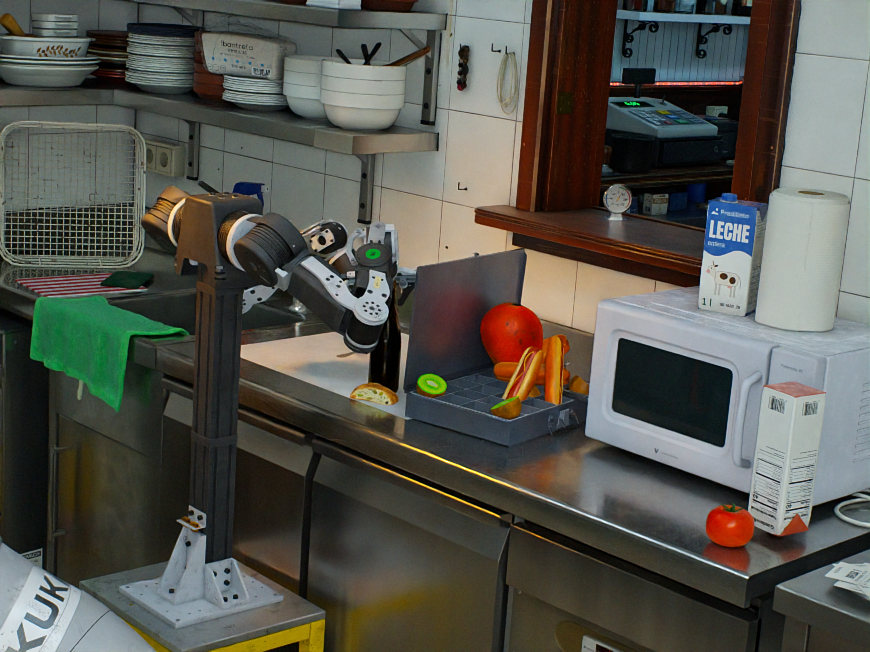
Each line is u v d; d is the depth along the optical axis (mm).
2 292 3771
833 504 2619
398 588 2864
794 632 2272
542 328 3057
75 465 3666
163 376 3338
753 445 2568
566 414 2913
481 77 3395
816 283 2619
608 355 2782
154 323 3498
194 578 2947
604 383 2793
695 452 2658
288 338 3463
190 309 3919
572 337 3263
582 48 3285
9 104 3788
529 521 2691
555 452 2791
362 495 2916
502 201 3390
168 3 3665
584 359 3246
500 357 3031
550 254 3282
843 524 2525
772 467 2406
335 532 2979
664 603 2416
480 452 2760
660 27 5859
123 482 3522
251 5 3442
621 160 5110
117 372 3415
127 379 3454
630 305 2762
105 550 3609
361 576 2937
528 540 2612
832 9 2764
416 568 2823
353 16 3270
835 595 2228
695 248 3009
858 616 2161
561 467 2710
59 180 4132
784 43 2818
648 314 2710
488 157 3406
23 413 3754
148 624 2864
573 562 2544
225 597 2951
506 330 3005
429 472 2743
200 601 2955
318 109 3559
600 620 2515
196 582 2952
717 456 2627
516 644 2691
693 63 6041
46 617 909
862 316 2786
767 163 2871
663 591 2415
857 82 2744
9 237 4162
